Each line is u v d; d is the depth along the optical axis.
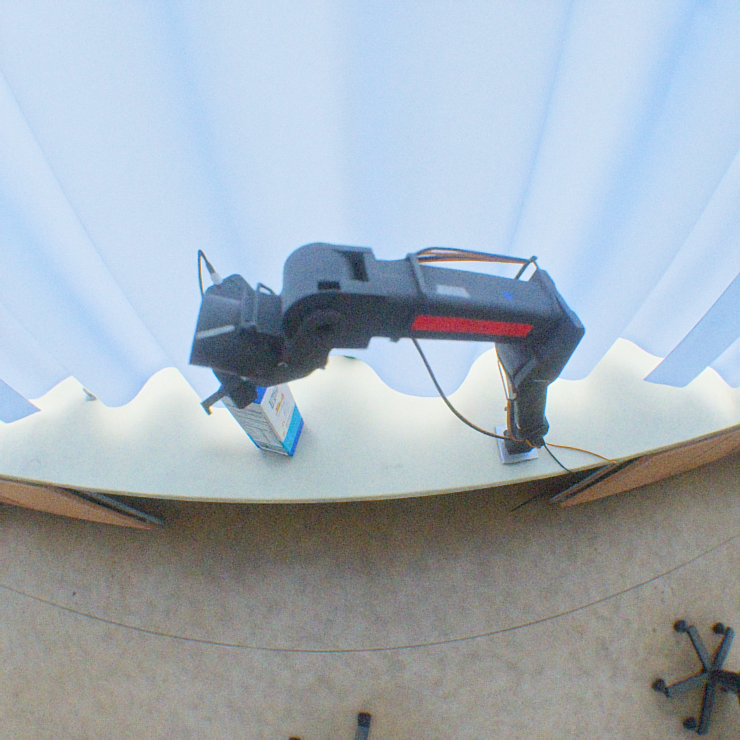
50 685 0.714
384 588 1.145
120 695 0.771
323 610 1.091
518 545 1.223
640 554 1.131
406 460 0.665
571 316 0.285
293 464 0.658
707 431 0.665
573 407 0.727
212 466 0.649
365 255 0.252
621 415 0.709
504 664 0.939
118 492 0.609
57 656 0.801
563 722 0.758
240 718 0.802
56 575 1.022
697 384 0.756
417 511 1.328
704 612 0.904
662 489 1.298
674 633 0.885
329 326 0.259
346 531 1.280
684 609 0.938
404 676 0.936
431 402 0.741
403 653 0.991
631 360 0.808
